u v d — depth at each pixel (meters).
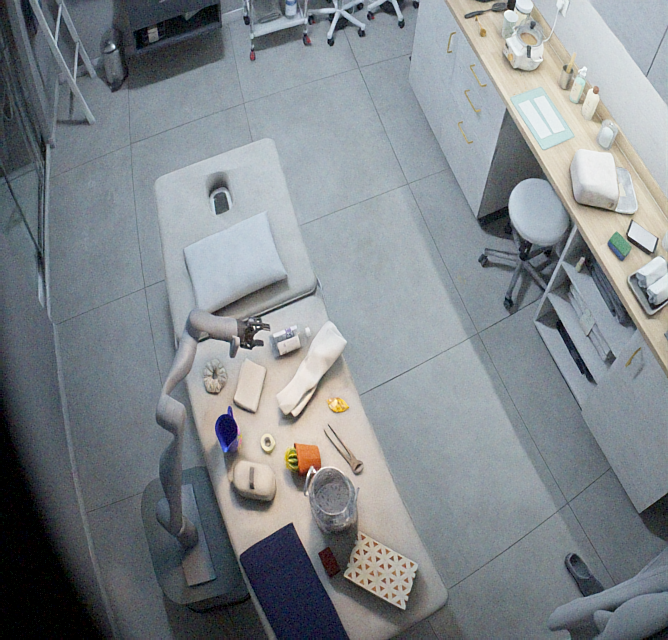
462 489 2.431
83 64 2.688
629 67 2.657
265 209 2.187
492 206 3.271
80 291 2.047
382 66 3.813
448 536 2.273
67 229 2.168
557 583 2.297
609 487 2.676
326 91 3.507
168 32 2.860
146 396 1.989
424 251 3.118
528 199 2.912
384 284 2.909
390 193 3.253
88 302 2.047
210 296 1.808
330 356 1.868
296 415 1.740
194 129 2.936
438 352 2.804
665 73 2.066
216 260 1.885
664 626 1.257
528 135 2.627
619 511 2.612
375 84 3.696
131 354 2.054
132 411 1.907
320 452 1.734
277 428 1.713
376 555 1.551
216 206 2.306
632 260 2.416
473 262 3.194
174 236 1.925
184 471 1.686
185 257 1.864
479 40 2.896
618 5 2.188
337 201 3.084
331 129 3.352
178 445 1.301
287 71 3.477
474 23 2.963
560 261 2.663
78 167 2.394
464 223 3.325
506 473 2.554
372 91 3.651
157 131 2.805
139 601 1.424
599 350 2.674
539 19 3.112
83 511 1.454
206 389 1.663
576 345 2.700
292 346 1.866
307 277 2.107
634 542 2.530
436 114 3.406
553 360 3.007
